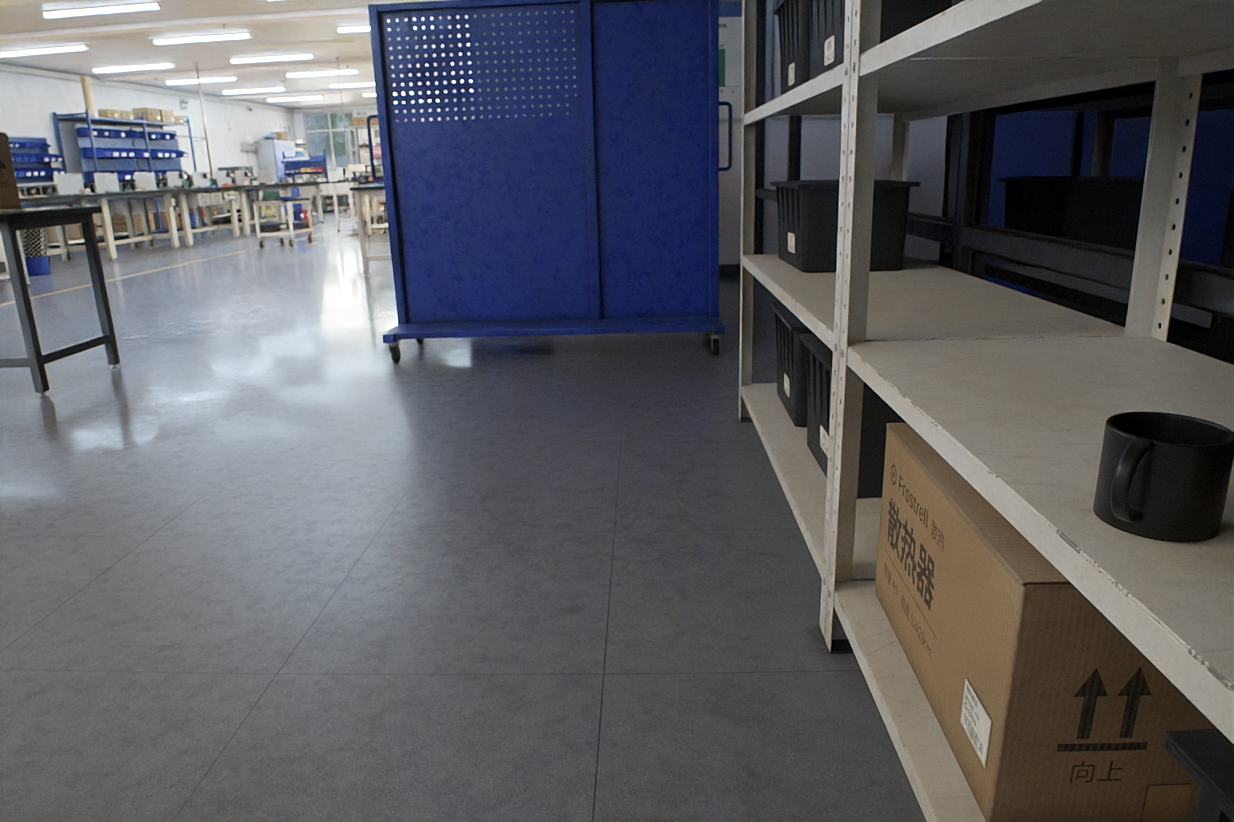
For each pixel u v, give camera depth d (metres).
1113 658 0.795
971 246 2.066
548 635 1.488
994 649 0.851
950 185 6.028
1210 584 0.523
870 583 1.392
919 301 1.636
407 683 1.356
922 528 1.095
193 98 16.189
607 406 2.919
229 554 1.844
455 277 3.792
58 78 12.250
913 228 2.514
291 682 1.364
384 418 2.858
